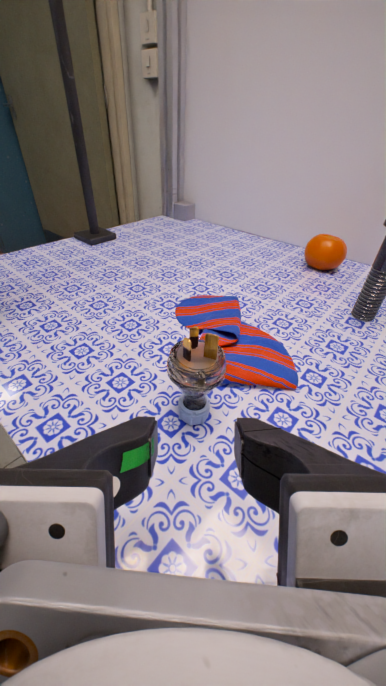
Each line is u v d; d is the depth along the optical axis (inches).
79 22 47.51
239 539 6.36
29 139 73.85
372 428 8.82
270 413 9.17
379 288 12.60
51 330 12.44
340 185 18.52
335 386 10.21
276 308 14.47
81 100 55.19
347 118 16.83
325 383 10.32
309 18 16.03
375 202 17.69
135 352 11.41
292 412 9.23
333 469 3.01
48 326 12.68
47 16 51.53
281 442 3.74
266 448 3.72
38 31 54.67
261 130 20.24
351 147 17.29
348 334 12.81
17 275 16.68
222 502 6.98
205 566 5.96
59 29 15.08
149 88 48.65
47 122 65.52
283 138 19.53
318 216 20.21
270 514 6.79
